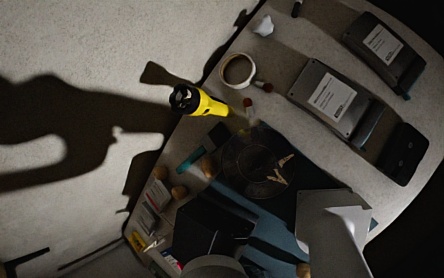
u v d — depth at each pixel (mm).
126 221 625
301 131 291
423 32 561
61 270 322
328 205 205
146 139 387
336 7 243
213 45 341
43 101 123
